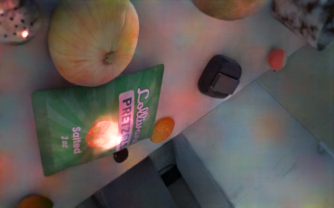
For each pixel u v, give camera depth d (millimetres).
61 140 309
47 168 336
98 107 305
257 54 504
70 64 235
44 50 271
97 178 436
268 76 1836
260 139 1473
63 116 291
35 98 274
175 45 371
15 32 163
